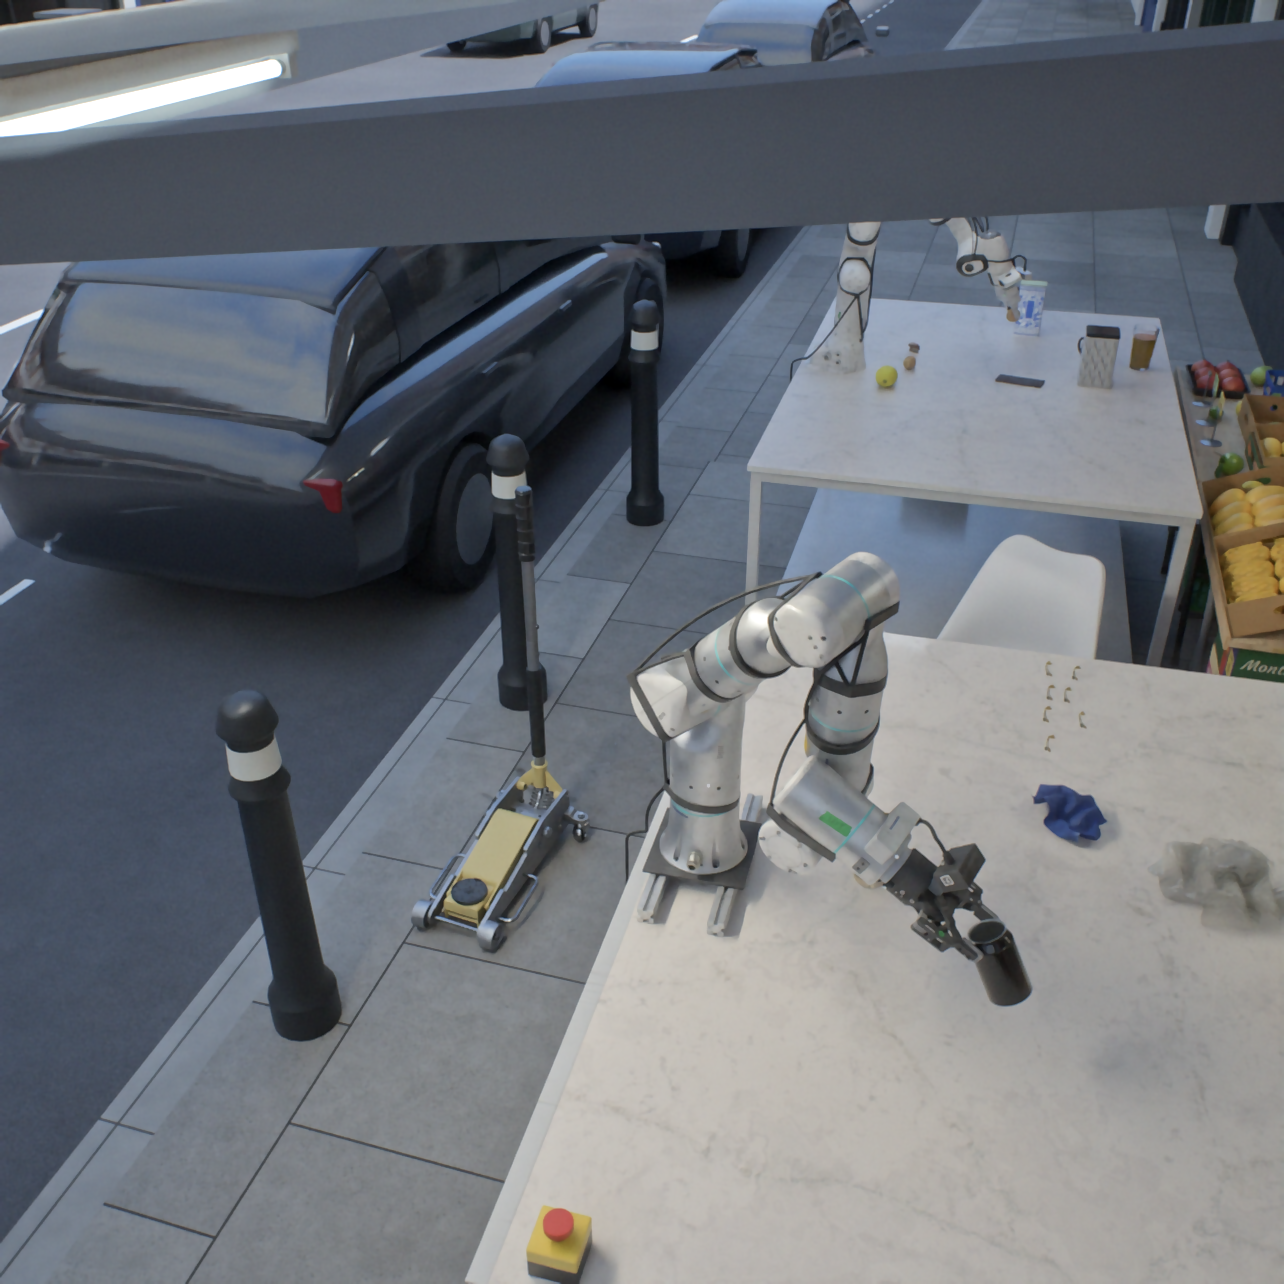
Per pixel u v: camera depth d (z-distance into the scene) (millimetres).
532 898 3522
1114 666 2856
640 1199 1717
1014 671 2842
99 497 4607
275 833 2796
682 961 2093
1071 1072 1891
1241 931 2138
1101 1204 1703
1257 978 2047
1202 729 2643
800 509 5665
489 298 5470
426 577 5039
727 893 2188
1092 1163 1757
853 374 4515
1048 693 2765
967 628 3686
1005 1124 1814
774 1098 1856
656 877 2233
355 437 4417
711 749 2100
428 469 4739
